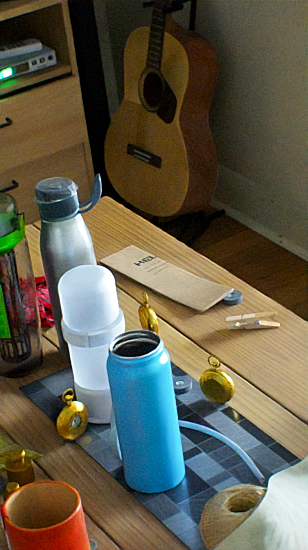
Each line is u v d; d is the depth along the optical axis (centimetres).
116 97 423.4
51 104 350.8
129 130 362.5
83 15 375.7
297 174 349.5
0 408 178.4
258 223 371.4
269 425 167.9
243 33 347.3
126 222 221.3
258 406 171.8
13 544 141.1
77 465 165.5
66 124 355.5
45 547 139.3
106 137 371.7
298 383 175.1
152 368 150.5
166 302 197.3
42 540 138.8
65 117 354.6
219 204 385.2
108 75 418.8
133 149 360.7
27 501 145.9
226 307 194.0
